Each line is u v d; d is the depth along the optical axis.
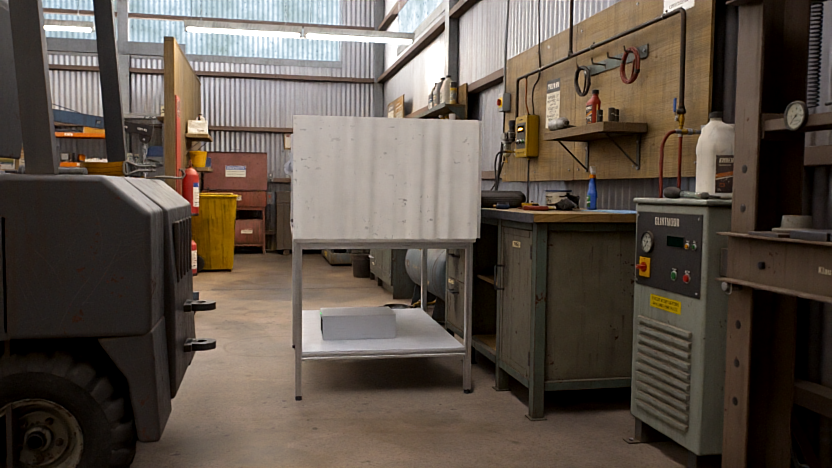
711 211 2.356
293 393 3.410
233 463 2.535
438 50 7.908
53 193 1.886
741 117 2.022
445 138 3.317
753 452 2.124
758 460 2.129
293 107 11.293
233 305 5.941
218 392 3.411
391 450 2.679
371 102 11.539
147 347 1.970
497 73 5.605
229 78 11.062
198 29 7.721
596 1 4.163
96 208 1.911
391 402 3.284
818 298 1.683
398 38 8.181
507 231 3.365
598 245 3.095
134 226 1.933
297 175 3.206
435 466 2.529
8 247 1.872
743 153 2.014
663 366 2.587
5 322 1.882
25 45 1.880
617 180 3.924
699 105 2.984
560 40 4.372
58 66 10.445
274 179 11.188
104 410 1.983
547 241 3.045
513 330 3.295
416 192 3.299
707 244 2.362
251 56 11.099
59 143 10.618
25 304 1.889
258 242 10.628
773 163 2.076
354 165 3.246
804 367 2.571
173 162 7.629
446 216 3.328
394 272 6.377
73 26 8.449
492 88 6.086
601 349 3.129
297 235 3.213
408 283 6.410
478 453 2.660
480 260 4.051
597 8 4.157
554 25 4.803
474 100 6.555
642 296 2.753
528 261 3.108
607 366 3.140
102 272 1.924
